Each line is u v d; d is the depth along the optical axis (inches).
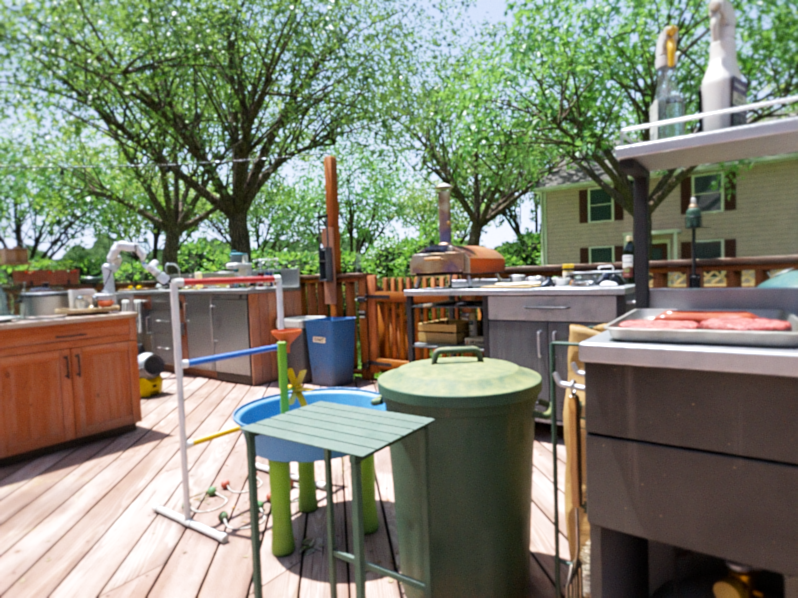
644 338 28.68
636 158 37.38
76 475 104.37
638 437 29.10
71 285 228.72
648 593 44.55
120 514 86.17
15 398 110.47
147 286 257.85
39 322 112.78
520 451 55.93
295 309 198.77
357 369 191.11
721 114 34.96
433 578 56.45
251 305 181.60
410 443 56.16
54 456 116.53
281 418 52.82
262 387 181.16
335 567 59.52
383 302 195.10
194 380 198.73
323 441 44.97
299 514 83.30
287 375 72.21
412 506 57.17
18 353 110.67
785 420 25.09
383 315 194.71
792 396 24.87
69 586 66.09
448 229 127.51
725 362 25.69
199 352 201.06
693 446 27.51
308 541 74.13
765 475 25.72
